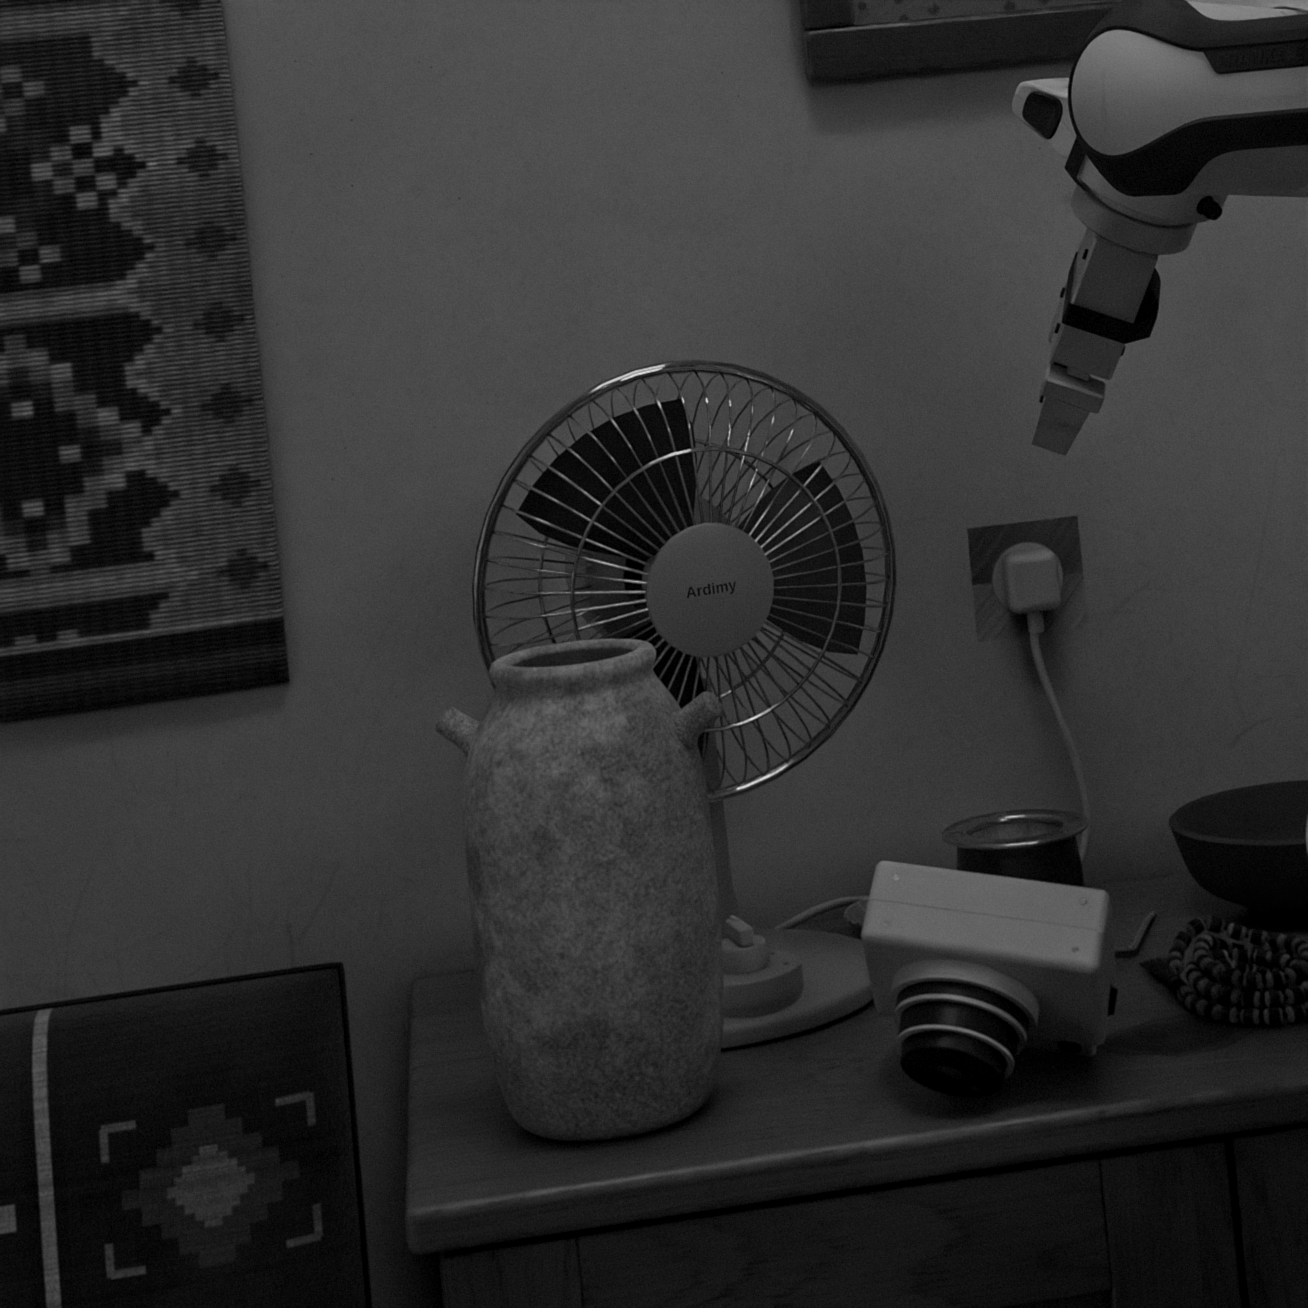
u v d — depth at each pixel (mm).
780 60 2186
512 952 1744
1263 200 2234
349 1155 2011
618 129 2169
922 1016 1739
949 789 2196
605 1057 1734
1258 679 2229
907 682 2193
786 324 2184
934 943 1742
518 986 1743
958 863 1948
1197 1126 1734
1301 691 2233
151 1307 1945
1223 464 2227
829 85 2191
